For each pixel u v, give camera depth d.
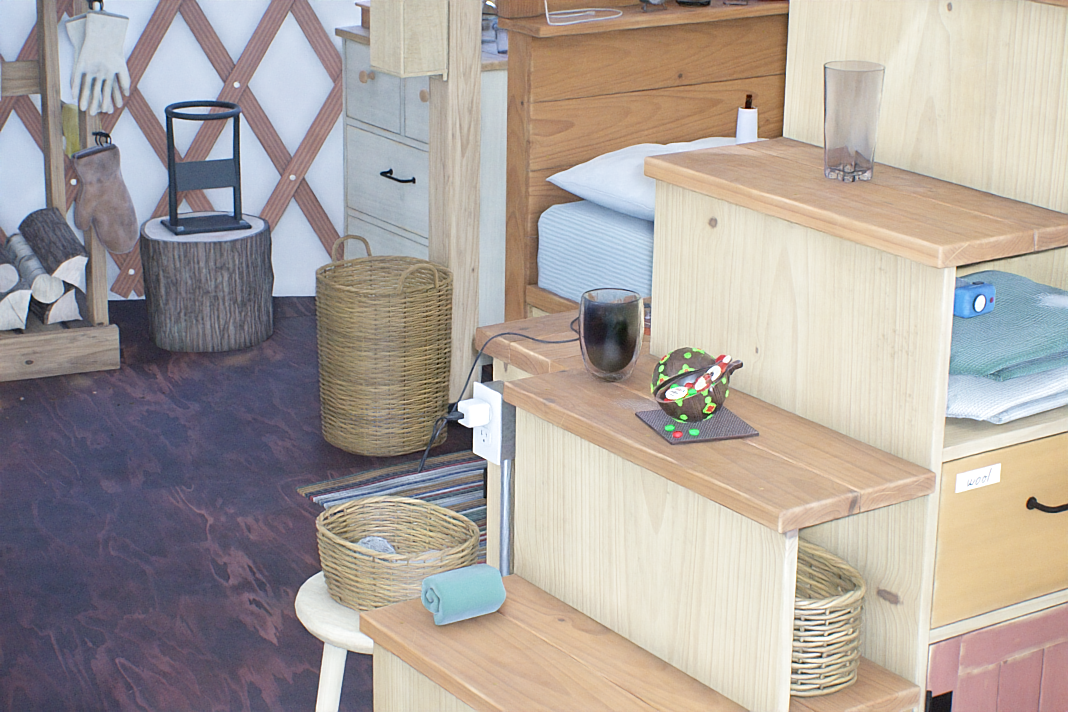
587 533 2.997
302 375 5.838
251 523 4.857
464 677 2.844
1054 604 2.969
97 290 5.807
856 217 2.792
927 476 2.749
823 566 2.921
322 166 6.444
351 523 3.413
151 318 6.053
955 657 2.882
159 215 6.393
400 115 5.719
